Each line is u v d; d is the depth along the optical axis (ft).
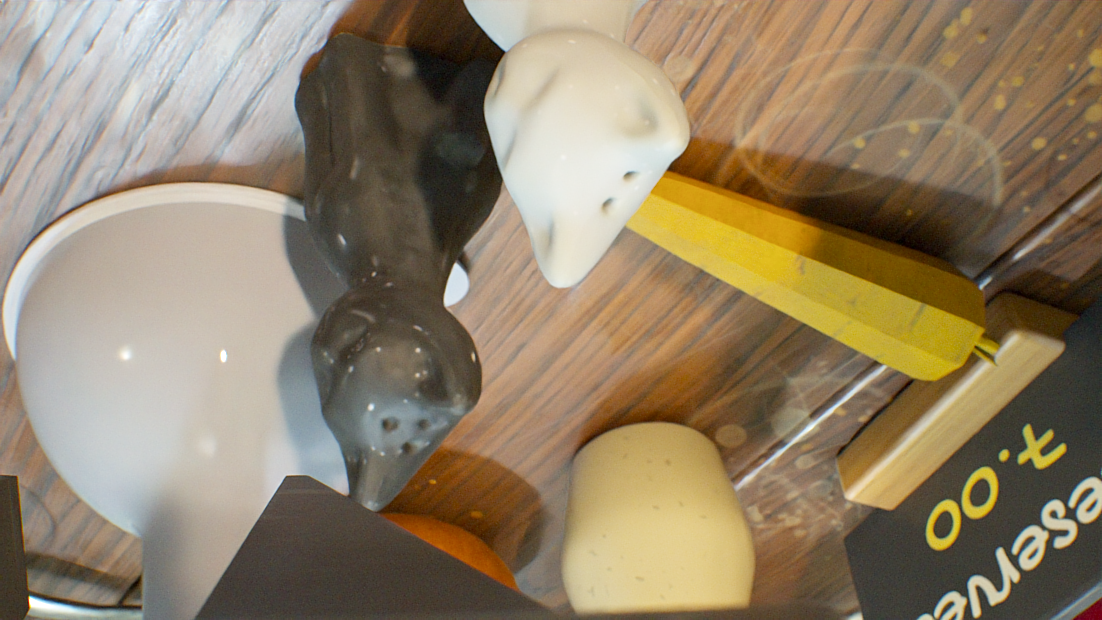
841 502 1.636
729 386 1.465
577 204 0.780
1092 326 1.344
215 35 1.095
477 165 1.062
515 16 0.858
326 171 1.046
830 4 1.122
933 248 1.338
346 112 1.044
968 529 1.427
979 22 1.147
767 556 1.708
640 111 0.753
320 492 0.299
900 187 1.276
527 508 1.595
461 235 1.048
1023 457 1.382
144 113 1.144
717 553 1.380
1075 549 1.288
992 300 1.393
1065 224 1.328
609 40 0.793
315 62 1.122
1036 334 1.357
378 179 1.003
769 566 1.725
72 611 1.595
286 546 0.241
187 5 1.072
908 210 1.299
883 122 1.218
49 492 1.502
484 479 1.548
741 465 1.568
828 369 1.458
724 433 1.523
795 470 1.582
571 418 1.482
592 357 1.413
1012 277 1.376
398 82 1.094
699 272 1.336
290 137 1.176
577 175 0.770
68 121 1.143
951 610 1.418
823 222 1.274
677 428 1.479
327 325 0.920
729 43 1.143
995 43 1.164
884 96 1.197
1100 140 1.253
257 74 1.126
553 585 1.718
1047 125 1.235
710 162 1.236
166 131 1.160
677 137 0.734
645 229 1.211
